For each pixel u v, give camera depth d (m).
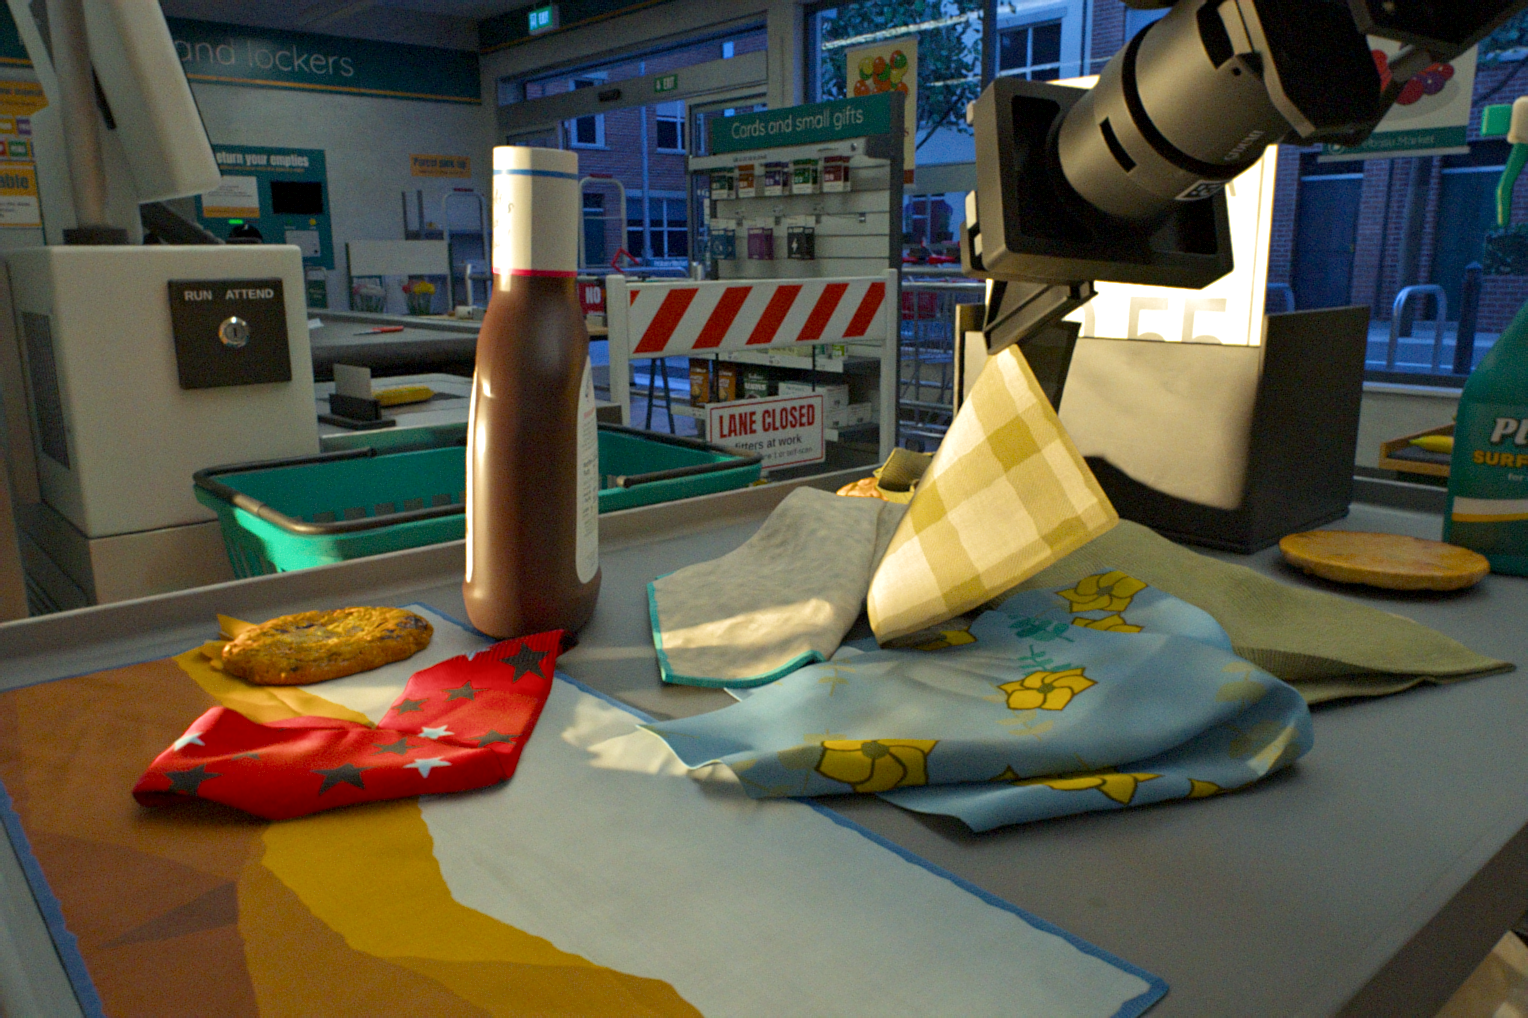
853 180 3.909
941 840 0.373
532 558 0.539
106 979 0.303
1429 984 0.298
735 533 0.783
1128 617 0.513
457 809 0.393
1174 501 0.750
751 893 0.341
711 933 0.321
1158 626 0.490
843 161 3.865
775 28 7.600
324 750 0.419
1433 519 0.803
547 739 0.450
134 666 0.535
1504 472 0.656
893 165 3.740
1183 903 0.335
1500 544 0.663
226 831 0.381
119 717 0.476
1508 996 0.771
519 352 0.533
